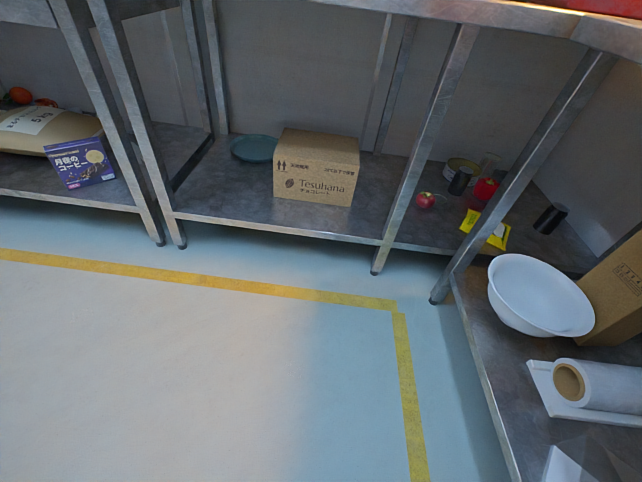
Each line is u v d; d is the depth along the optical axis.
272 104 1.351
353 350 0.895
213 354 0.841
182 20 1.153
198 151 1.297
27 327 0.839
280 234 1.231
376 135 1.413
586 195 1.148
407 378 0.851
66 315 0.877
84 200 0.968
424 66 1.193
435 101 0.661
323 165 0.979
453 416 0.791
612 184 1.051
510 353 0.728
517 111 1.283
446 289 0.975
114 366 0.789
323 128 1.410
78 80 1.350
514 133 1.350
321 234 0.985
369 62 1.200
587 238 1.120
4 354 0.781
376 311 1.006
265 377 0.811
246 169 1.204
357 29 1.125
